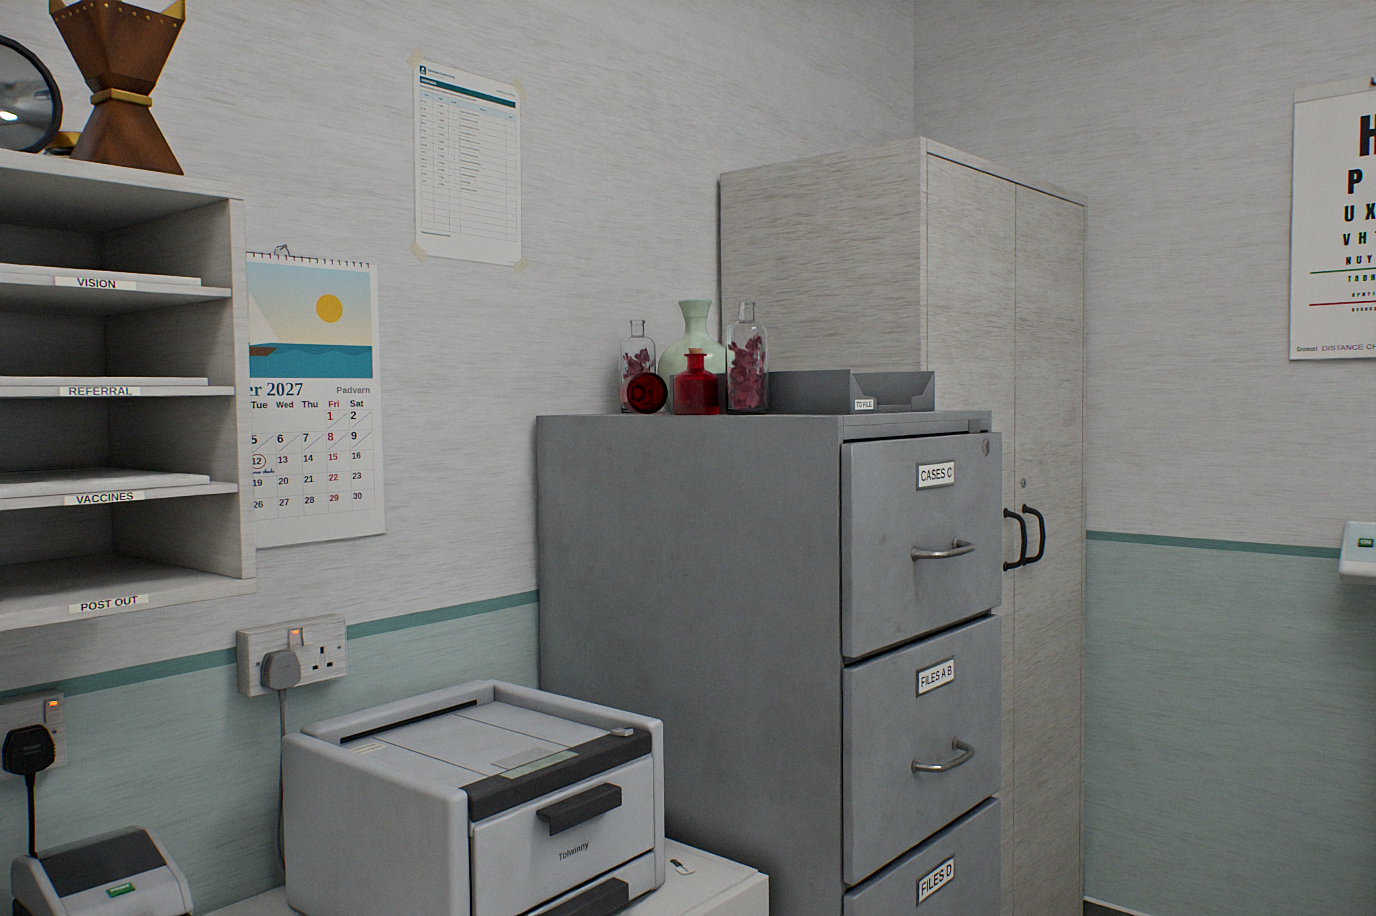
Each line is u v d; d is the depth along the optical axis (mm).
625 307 1997
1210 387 2357
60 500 974
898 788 1531
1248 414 2310
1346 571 2057
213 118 1403
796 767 1494
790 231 2066
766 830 1534
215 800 1427
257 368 1451
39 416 1251
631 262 2006
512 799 1236
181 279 1059
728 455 1547
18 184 1002
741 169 2136
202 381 1081
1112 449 2502
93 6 1019
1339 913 2242
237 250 1091
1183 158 2371
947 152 1955
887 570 1492
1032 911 2337
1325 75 2187
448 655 1710
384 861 1256
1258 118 2271
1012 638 2223
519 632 1821
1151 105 2410
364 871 1284
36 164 949
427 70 1651
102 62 1043
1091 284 2516
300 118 1495
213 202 1104
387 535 1619
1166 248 2403
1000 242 2132
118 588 1060
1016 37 2605
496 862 1217
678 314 2110
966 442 1666
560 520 1787
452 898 1179
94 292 1025
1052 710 2394
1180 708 2430
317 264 1515
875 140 2653
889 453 1488
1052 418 2353
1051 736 2394
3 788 1237
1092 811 2573
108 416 1305
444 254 1684
